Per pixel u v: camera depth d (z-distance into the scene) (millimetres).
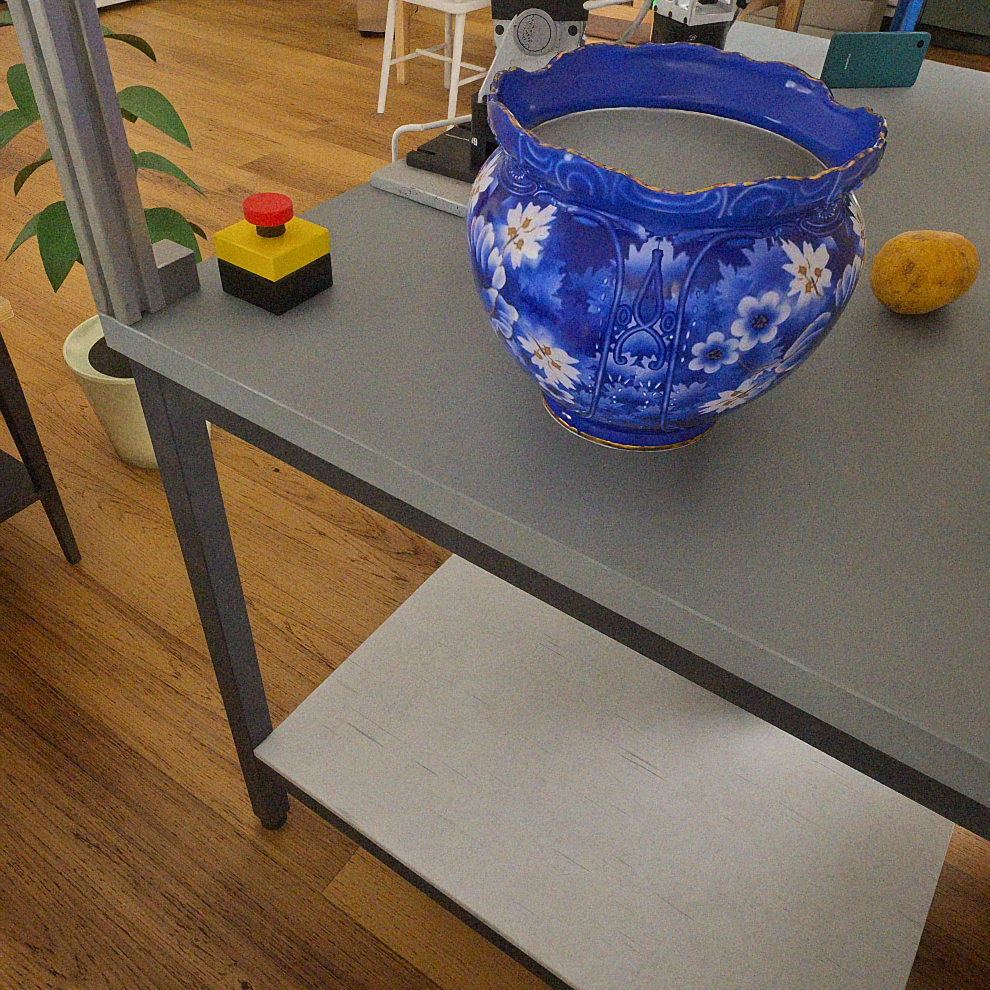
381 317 742
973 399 691
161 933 1193
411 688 1228
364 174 3076
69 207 667
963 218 941
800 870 1060
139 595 1629
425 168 935
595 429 621
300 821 1319
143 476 1870
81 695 1465
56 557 1689
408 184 909
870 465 624
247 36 4203
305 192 2946
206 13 4460
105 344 1814
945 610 526
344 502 1838
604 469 608
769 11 4193
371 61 4005
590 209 484
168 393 756
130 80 3680
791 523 576
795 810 1117
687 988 957
